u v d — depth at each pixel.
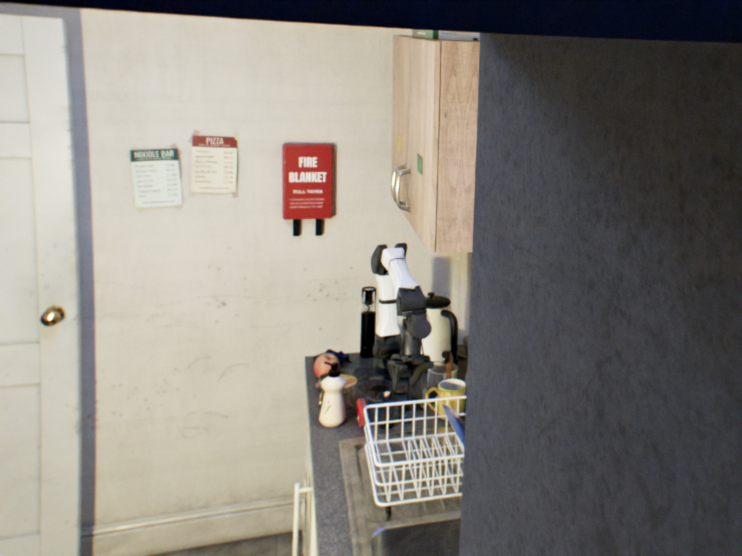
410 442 2.100
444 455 2.155
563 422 0.275
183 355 3.184
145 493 3.239
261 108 3.099
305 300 3.274
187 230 3.105
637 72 0.217
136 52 2.955
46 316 2.816
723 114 0.176
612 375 0.235
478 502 0.390
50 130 2.774
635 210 0.219
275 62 3.085
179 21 2.974
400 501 1.979
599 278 0.243
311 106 3.148
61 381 2.922
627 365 0.225
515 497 0.330
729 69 0.174
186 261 3.124
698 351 0.187
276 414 3.324
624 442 0.227
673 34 0.086
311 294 3.276
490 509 0.368
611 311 0.235
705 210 0.183
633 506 0.222
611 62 0.234
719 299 0.178
